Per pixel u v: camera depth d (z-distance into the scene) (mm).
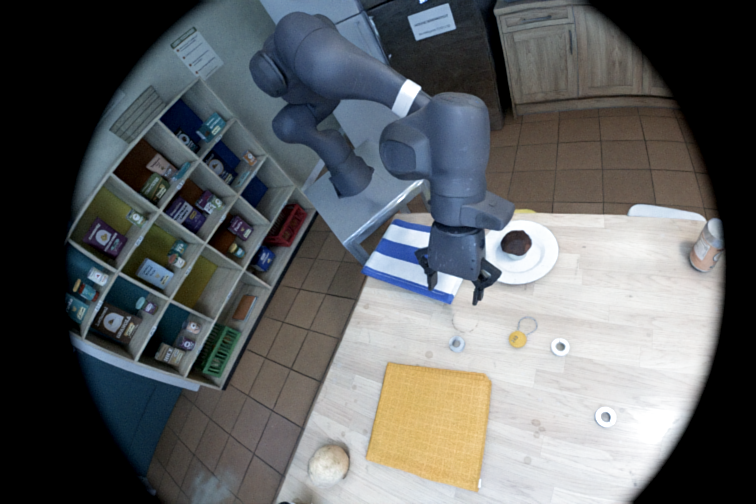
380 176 1121
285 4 1908
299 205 2818
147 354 1935
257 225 2439
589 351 560
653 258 589
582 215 718
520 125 2321
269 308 2431
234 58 2264
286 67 543
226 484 1722
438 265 536
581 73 1847
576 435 496
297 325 2193
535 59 1901
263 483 1631
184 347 1896
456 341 691
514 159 2151
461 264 503
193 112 2045
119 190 1546
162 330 2026
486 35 1793
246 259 2234
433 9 1692
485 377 613
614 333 555
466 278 518
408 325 767
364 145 1300
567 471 471
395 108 526
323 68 455
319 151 980
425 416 620
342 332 1984
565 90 2003
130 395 2000
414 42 1932
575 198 1765
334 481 593
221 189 2077
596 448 470
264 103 2592
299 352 2050
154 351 1979
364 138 2931
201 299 2231
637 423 459
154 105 1571
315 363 1943
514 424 551
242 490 1657
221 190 2092
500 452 535
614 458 448
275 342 2198
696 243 507
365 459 632
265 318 2387
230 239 2455
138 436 2021
